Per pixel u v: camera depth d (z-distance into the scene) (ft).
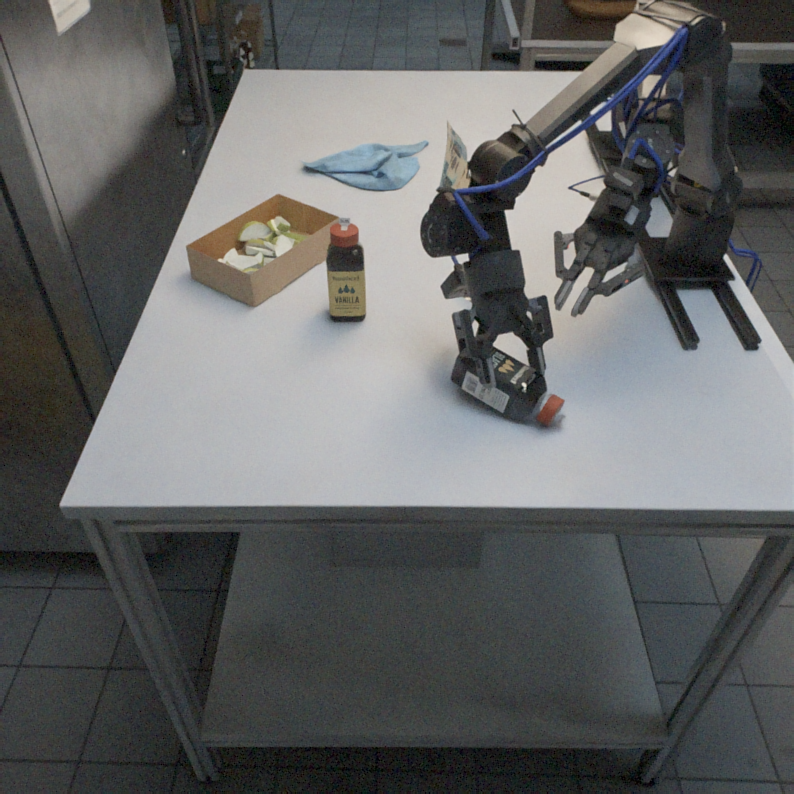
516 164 2.826
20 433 4.764
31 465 4.974
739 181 3.588
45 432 4.752
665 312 3.747
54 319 4.139
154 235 5.149
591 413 3.201
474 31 16.186
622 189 2.985
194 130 9.770
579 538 5.319
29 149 3.459
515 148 2.839
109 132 4.361
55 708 5.168
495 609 4.891
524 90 5.941
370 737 4.314
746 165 11.452
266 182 4.765
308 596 4.953
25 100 3.407
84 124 4.026
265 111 5.601
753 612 3.378
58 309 4.079
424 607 4.896
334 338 3.581
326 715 4.374
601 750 4.982
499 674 4.565
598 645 4.713
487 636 4.749
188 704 4.044
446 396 3.276
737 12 9.282
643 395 3.288
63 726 5.077
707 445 3.065
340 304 3.581
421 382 3.345
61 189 3.776
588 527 2.957
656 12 2.936
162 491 2.865
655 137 3.053
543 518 2.865
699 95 3.215
